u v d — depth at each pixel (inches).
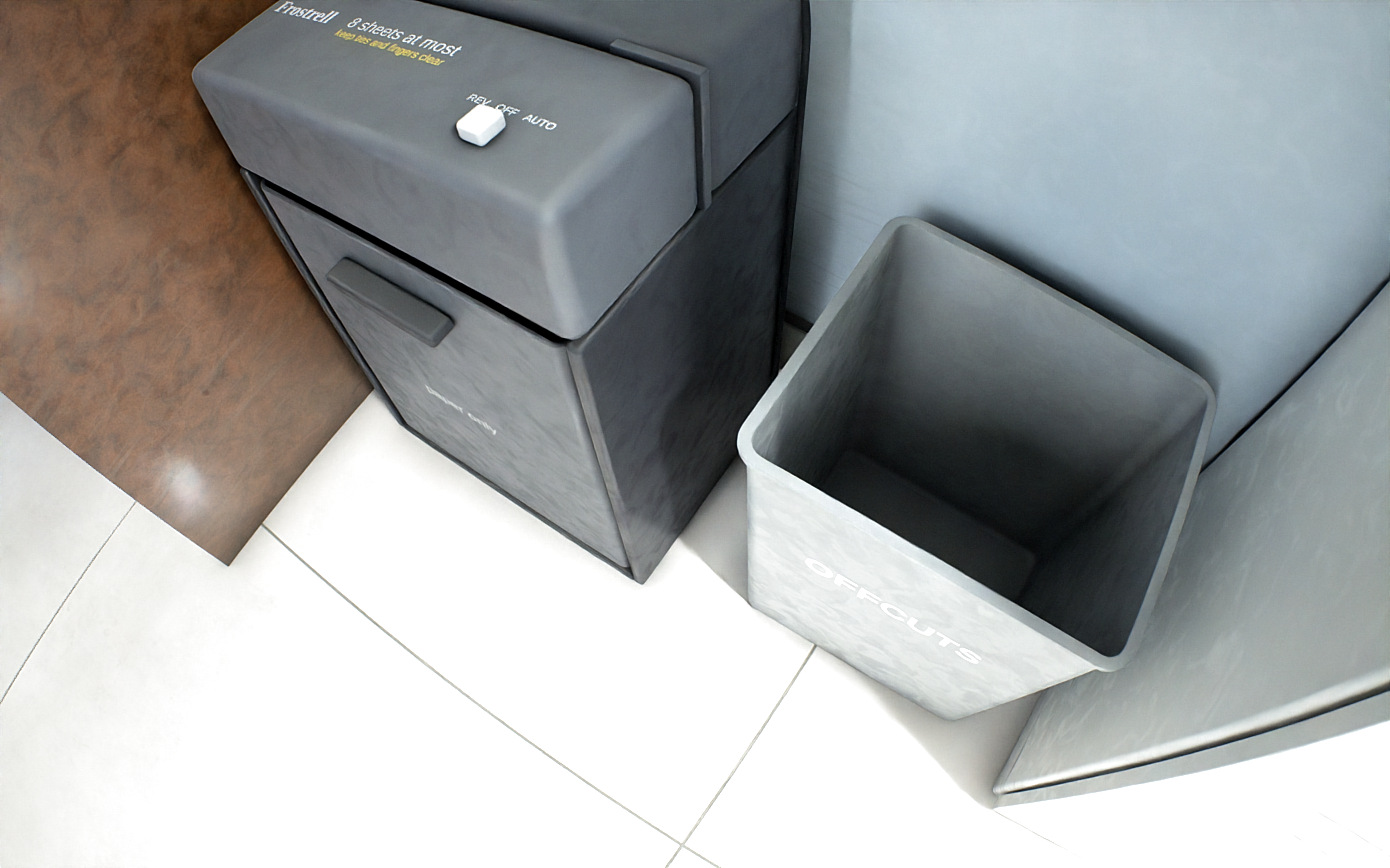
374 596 33.36
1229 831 16.35
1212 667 16.39
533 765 30.14
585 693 31.41
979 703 25.75
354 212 19.05
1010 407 27.04
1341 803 11.28
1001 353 25.30
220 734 30.50
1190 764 14.90
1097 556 24.22
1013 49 18.01
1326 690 10.90
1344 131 13.21
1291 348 19.03
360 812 29.20
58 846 27.50
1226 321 20.13
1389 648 9.46
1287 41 12.68
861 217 26.85
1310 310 17.63
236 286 27.01
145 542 34.64
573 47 16.65
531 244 15.09
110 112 18.38
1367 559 11.47
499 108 15.74
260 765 29.95
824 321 21.77
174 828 28.45
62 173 17.94
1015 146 20.56
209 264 25.28
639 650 32.15
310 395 33.99
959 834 28.28
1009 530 32.90
